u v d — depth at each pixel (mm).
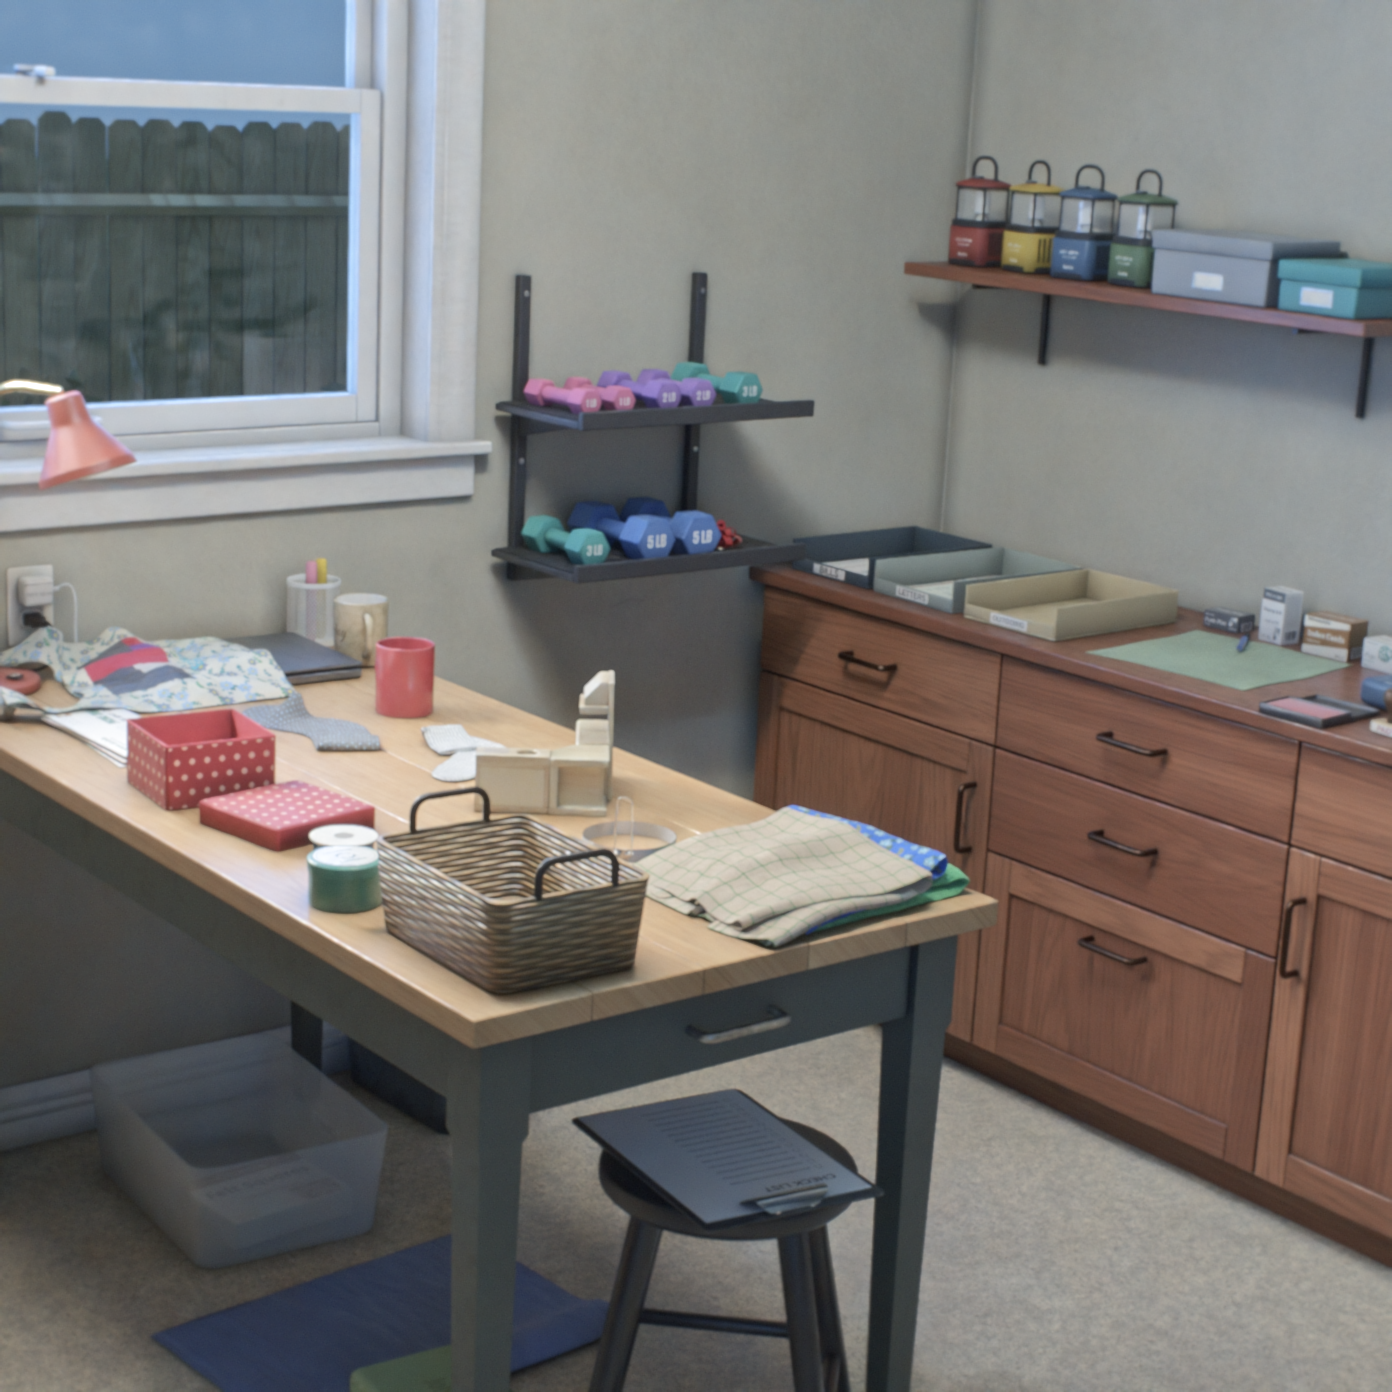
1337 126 3956
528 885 2711
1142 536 4375
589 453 4219
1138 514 4376
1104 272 4225
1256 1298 3538
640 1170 2789
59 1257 3487
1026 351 4542
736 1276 3528
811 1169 2810
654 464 4310
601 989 2493
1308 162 4008
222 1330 3293
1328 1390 3297
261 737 3038
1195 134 4181
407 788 3139
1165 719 3772
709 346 4327
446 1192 3743
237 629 3878
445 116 3894
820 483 4554
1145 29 4239
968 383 4668
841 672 4343
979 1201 3801
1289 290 3825
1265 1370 3340
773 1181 2775
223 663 3564
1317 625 3986
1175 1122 3850
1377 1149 3561
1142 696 3803
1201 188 4184
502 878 2712
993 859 4099
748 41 4234
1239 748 3666
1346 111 3940
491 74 3939
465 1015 2410
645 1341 3336
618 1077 2581
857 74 4396
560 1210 3703
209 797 3020
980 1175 3891
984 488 4667
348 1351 3256
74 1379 3173
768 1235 2705
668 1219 2710
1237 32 4088
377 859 2692
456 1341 2569
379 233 3976
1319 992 3610
